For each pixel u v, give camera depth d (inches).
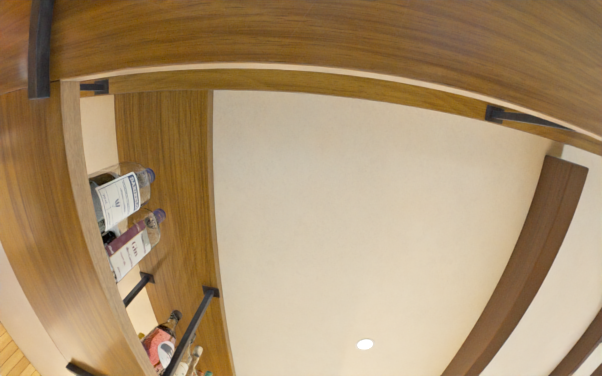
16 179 9.88
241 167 29.84
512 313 29.94
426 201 30.16
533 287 28.14
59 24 7.02
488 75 7.36
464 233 31.46
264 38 7.48
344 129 27.78
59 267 11.89
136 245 17.14
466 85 7.58
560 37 6.34
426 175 29.03
